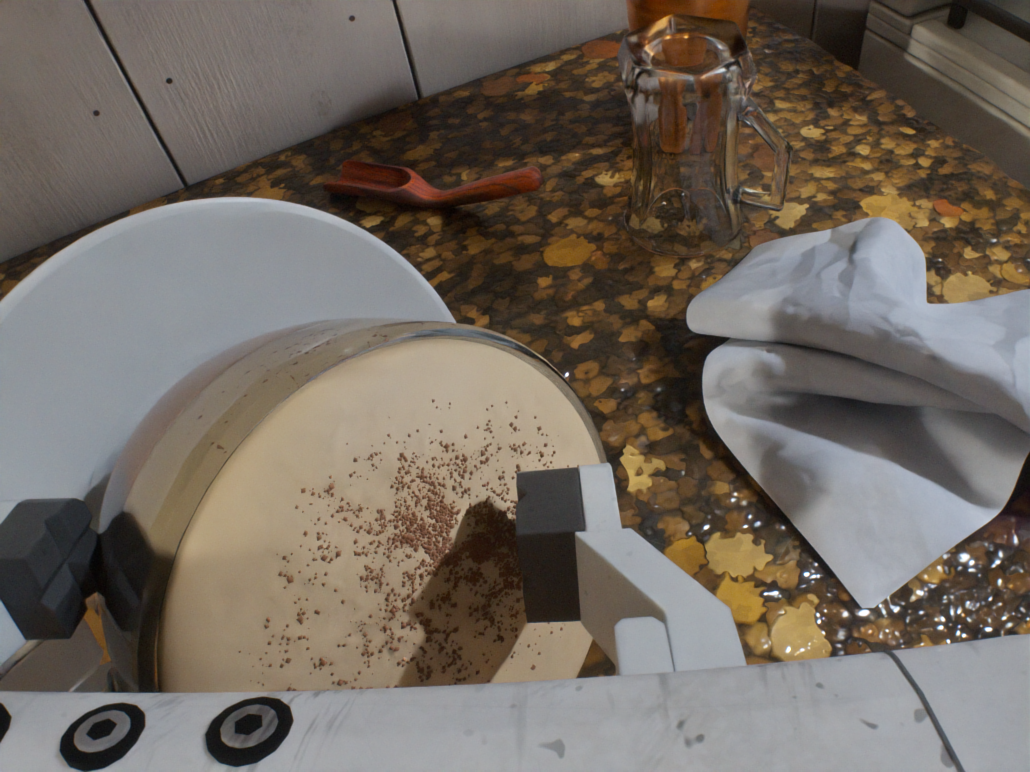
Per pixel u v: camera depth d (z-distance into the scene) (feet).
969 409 0.950
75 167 1.563
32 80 1.408
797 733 0.209
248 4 1.488
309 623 0.346
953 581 0.896
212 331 0.581
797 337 1.021
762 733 0.211
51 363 0.497
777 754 0.204
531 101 1.698
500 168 1.551
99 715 0.232
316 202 1.566
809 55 1.679
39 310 0.481
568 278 1.320
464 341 0.429
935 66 1.734
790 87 1.605
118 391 0.539
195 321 0.569
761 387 1.057
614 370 1.179
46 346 0.491
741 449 1.034
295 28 1.561
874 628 0.876
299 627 0.344
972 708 0.208
